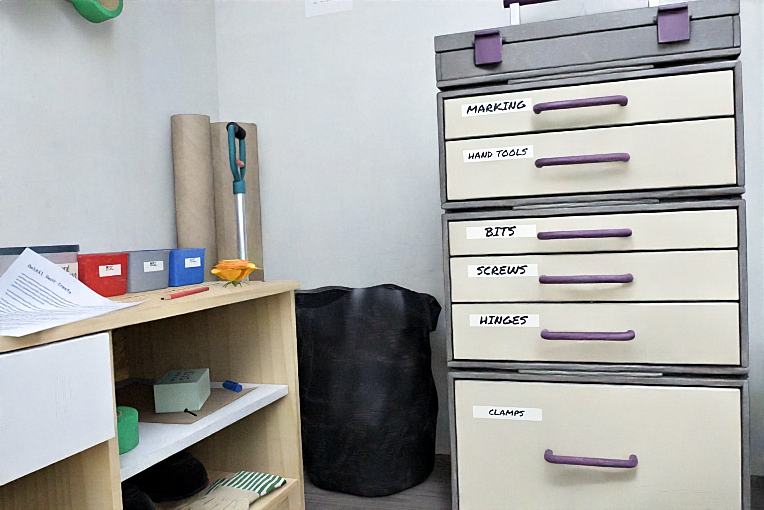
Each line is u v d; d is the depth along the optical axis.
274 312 1.335
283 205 1.819
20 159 1.226
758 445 1.454
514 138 1.125
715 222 1.027
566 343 1.113
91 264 1.069
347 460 1.415
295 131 1.795
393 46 1.691
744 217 1.016
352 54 1.730
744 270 1.019
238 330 1.365
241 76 1.843
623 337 1.047
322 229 1.783
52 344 0.740
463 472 1.184
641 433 1.079
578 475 1.116
